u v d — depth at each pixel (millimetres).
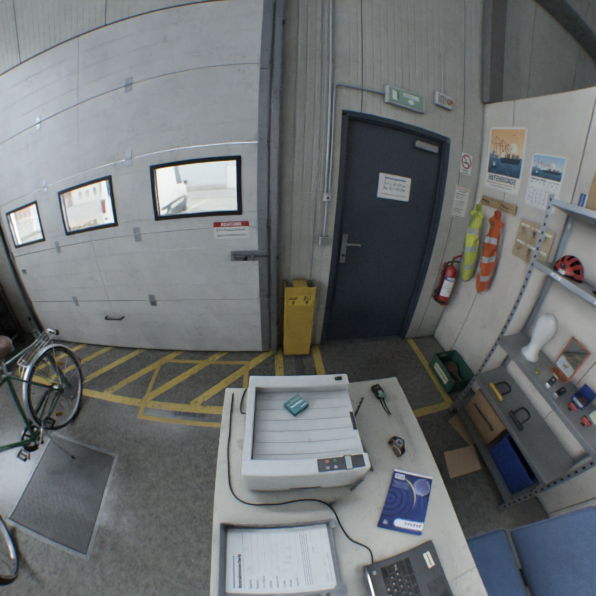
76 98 871
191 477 1135
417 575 278
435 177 1590
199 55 925
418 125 1323
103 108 987
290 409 691
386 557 356
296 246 1805
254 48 945
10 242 1309
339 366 2085
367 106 1265
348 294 2124
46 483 725
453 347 2071
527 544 299
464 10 665
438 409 1586
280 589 293
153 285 1781
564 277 649
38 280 1592
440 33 833
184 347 2144
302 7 802
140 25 689
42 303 1735
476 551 391
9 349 682
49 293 1688
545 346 959
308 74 1131
